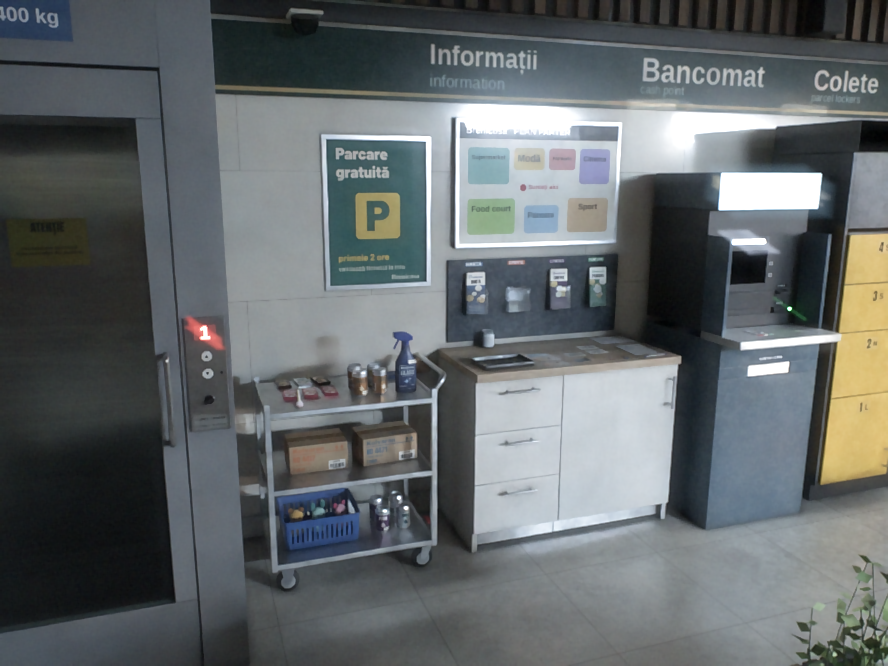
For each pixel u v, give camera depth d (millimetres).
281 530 3386
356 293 3587
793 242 3753
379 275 3606
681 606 3074
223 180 3279
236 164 3283
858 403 3989
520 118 3687
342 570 3348
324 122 3374
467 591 3182
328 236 3476
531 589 3198
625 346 3830
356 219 3512
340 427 3700
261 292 3434
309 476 3181
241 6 3134
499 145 3644
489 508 3466
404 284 3650
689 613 3025
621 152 3915
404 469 3260
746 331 3628
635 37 3774
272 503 3032
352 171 3460
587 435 3568
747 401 3656
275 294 3457
